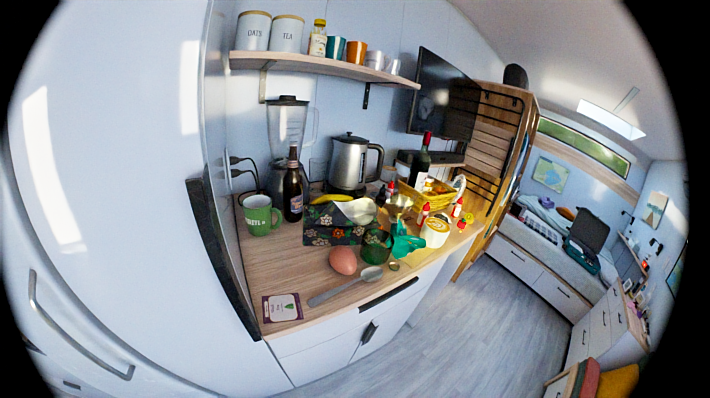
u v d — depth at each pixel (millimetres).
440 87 783
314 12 498
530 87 1435
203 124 137
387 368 894
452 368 848
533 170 2065
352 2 524
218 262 163
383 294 434
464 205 1393
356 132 866
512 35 695
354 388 777
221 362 286
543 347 763
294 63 460
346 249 431
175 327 188
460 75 810
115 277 114
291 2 440
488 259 1840
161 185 122
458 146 1348
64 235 57
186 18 69
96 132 65
